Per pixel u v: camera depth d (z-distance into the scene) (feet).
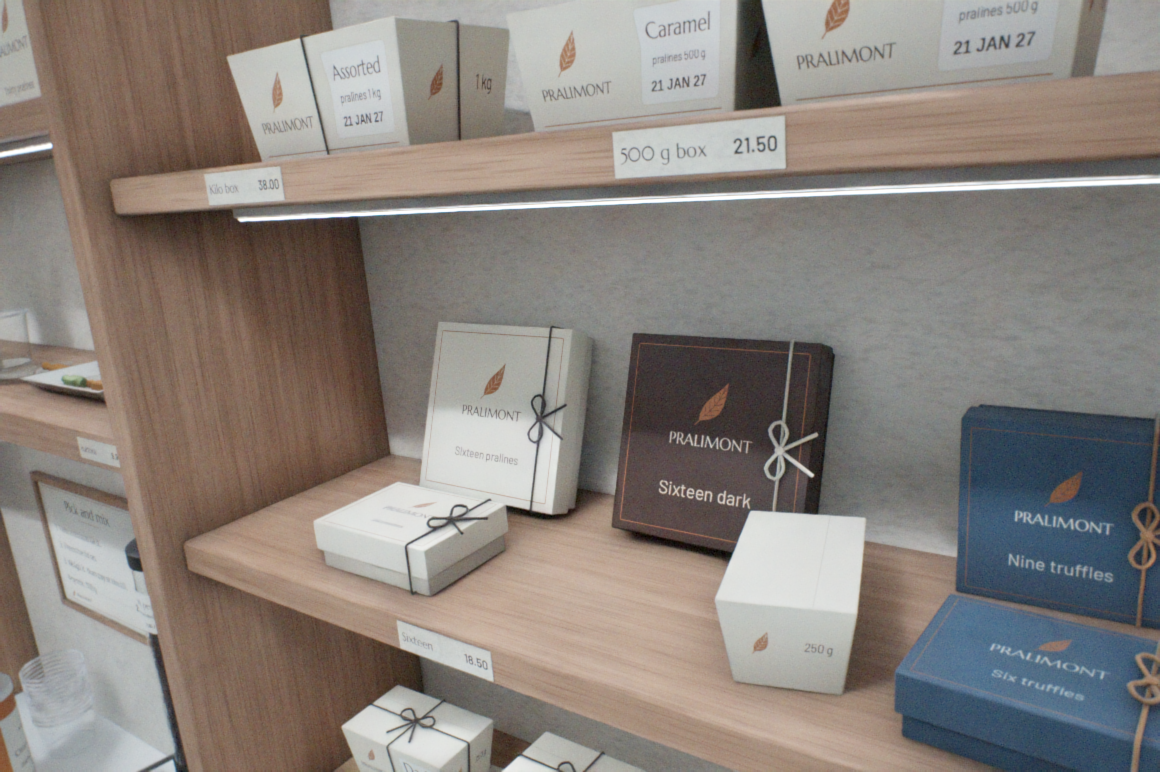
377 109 2.000
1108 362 1.806
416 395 3.060
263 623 2.810
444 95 2.042
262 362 2.732
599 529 2.407
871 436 2.144
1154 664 1.387
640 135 1.351
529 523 2.485
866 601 1.919
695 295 2.329
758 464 2.092
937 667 1.441
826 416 2.122
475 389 2.622
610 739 2.929
